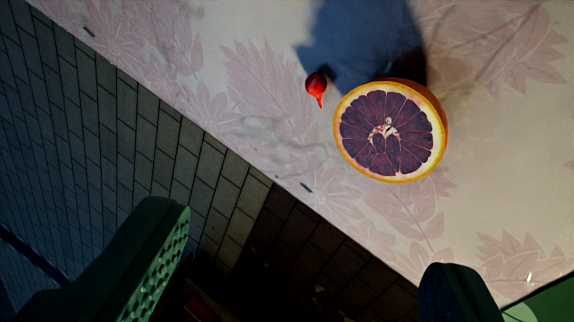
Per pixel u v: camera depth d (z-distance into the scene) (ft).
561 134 0.712
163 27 1.075
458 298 0.287
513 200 0.820
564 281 0.855
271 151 1.112
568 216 0.782
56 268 12.684
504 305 0.976
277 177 1.157
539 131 0.726
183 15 1.016
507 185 0.810
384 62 0.805
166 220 0.291
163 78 1.186
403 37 0.760
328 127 0.963
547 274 0.872
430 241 0.988
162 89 1.216
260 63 0.968
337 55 0.850
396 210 0.991
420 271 1.059
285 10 0.859
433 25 0.722
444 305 0.296
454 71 0.745
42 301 0.208
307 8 0.830
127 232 0.270
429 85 0.783
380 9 0.755
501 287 0.952
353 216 1.080
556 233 0.812
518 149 0.761
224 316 6.673
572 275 0.845
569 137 0.708
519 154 0.765
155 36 1.109
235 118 1.117
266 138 1.095
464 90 0.754
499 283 0.949
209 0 0.949
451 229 0.936
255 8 0.895
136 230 0.272
